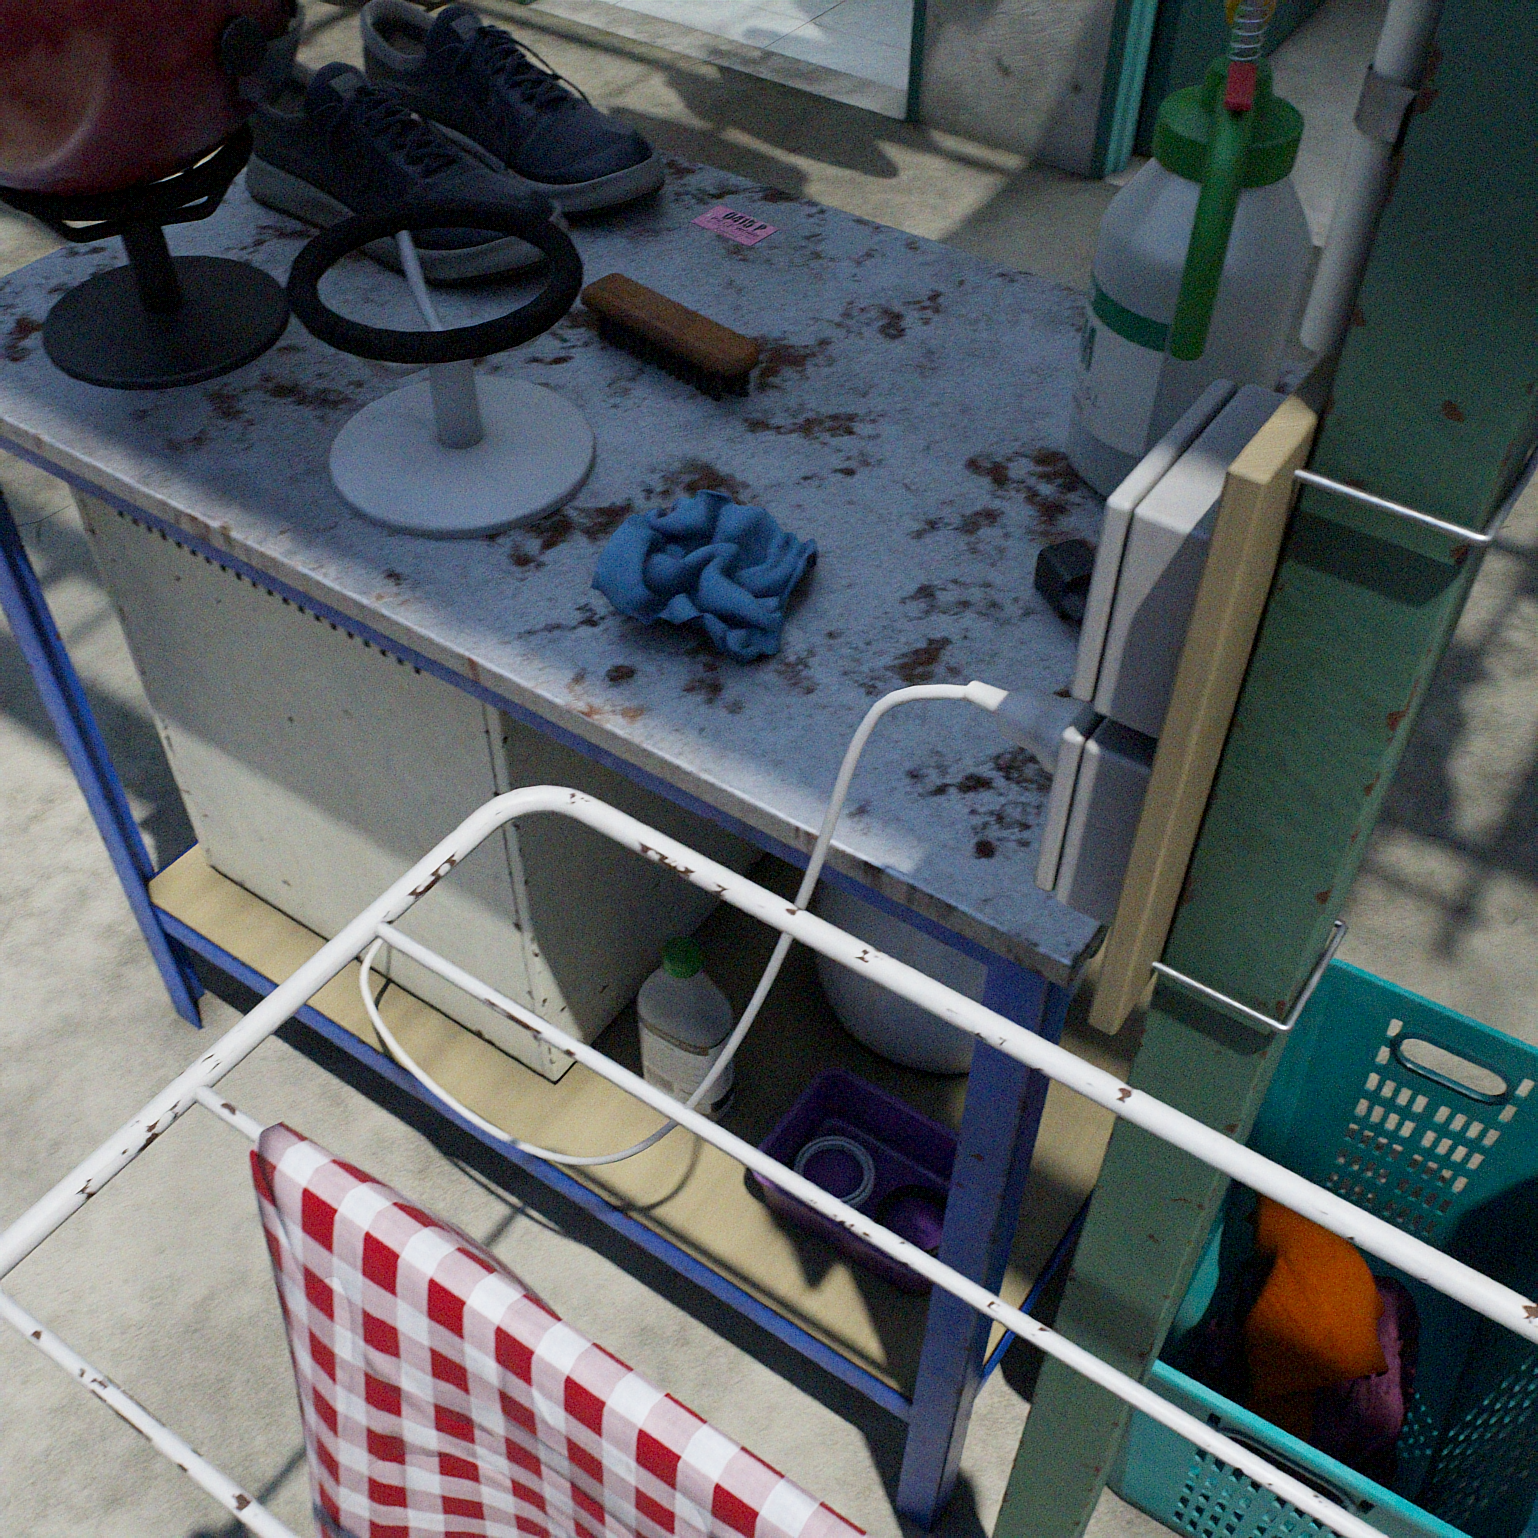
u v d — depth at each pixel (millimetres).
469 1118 1324
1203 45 3059
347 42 3438
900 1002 1347
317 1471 666
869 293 1201
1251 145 863
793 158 3088
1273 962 601
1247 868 580
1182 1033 656
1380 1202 1532
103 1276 1515
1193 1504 1299
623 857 1342
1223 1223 1556
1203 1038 651
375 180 1195
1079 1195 1360
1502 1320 552
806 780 858
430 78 1289
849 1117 1396
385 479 1019
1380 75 412
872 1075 1439
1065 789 585
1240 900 592
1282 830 559
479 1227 1553
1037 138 3062
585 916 1329
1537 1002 1746
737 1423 1426
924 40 3076
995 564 984
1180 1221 738
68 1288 1507
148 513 1079
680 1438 516
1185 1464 1254
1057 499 1029
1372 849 1895
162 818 1912
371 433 1054
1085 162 3035
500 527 998
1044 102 3011
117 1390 527
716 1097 1374
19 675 2079
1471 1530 1194
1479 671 2109
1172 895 601
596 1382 529
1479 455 437
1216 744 544
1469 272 410
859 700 901
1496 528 448
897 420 1088
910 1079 1437
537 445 1044
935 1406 1202
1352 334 438
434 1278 555
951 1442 1229
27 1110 1638
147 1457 1401
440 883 1307
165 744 1465
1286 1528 1236
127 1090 1655
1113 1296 811
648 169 1252
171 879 1588
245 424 1078
